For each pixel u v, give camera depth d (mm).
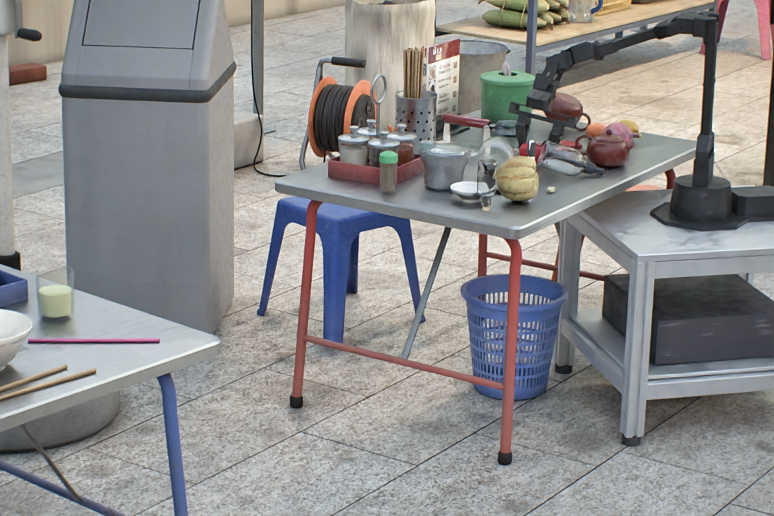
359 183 3977
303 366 4133
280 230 4664
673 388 3969
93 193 4420
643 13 7672
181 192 4399
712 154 4107
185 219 4418
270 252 4700
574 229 4297
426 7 6562
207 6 4395
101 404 3975
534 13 6940
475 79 6827
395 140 3988
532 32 6957
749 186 4189
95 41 4374
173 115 4347
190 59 4339
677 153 4291
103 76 4336
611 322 4270
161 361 2937
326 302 4548
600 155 4123
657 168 4186
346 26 6610
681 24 3981
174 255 4446
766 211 4125
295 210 4614
